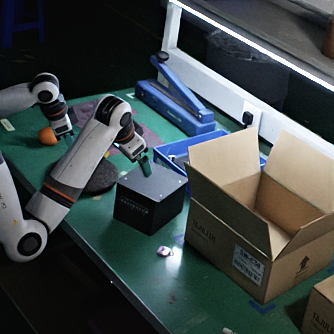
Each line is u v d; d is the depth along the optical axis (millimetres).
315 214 1784
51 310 2237
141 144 1504
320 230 1612
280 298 1620
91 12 5565
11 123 2127
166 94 2393
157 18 5751
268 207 1904
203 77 2388
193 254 1708
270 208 1899
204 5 2018
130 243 1700
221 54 3289
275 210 1887
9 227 1283
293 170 1841
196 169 1600
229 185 1811
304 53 1758
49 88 1706
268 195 1897
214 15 2015
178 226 1804
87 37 5041
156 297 1541
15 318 2425
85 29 5185
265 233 1487
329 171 1778
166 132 2272
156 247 1705
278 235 1847
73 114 1795
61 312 2238
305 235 1547
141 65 4755
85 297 2240
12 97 1699
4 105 1698
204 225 1687
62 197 1358
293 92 4842
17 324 2401
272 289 1587
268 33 1852
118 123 1420
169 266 1648
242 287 1622
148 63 4813
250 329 1506
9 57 4449
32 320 2182
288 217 1856
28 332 2378
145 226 1737
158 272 1621
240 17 1936
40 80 1711
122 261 1632
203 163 1736
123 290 1569
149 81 2475
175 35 2523
